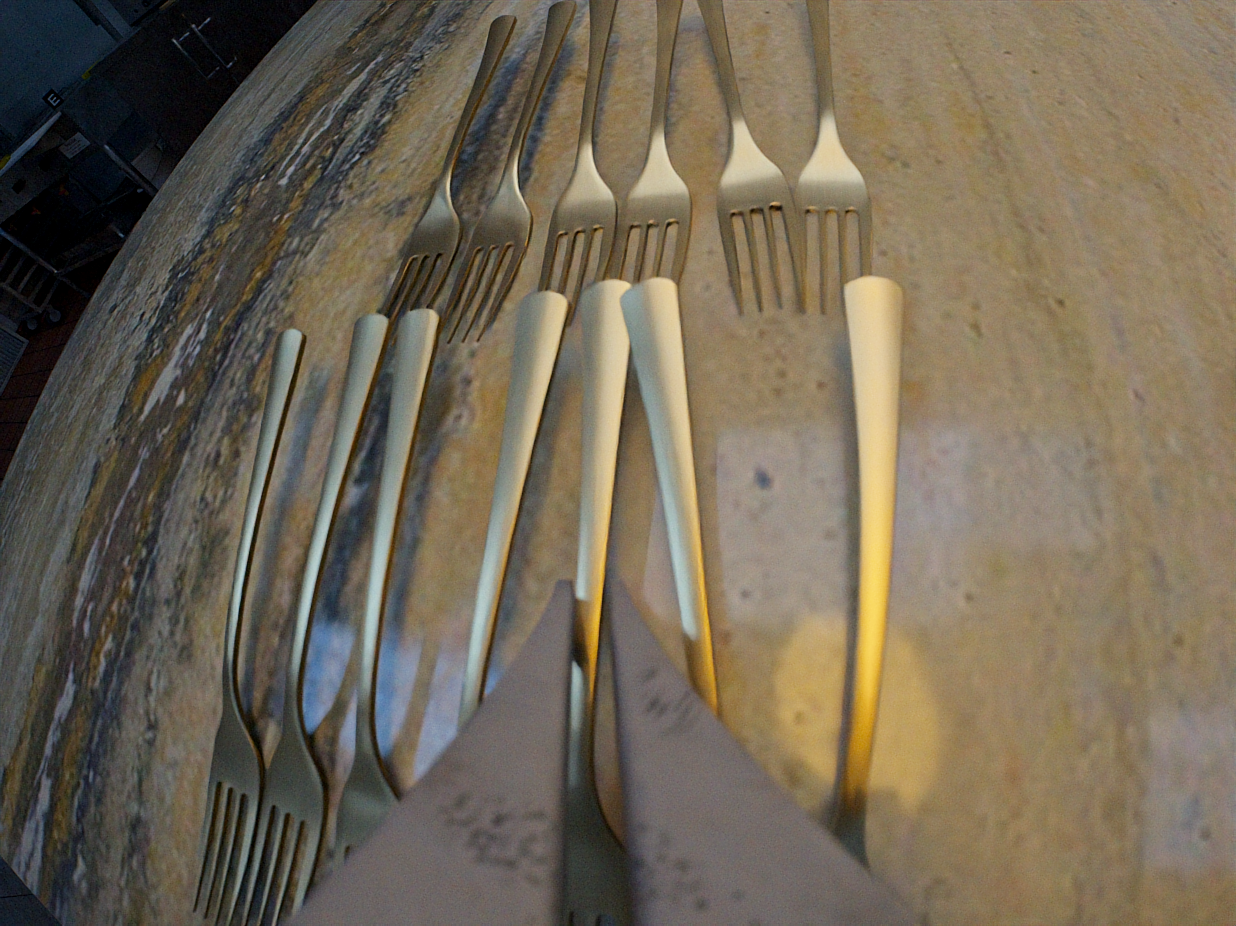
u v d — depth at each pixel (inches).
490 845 2.21
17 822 6.60
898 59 8.41
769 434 6.17
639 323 5.72
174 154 72.16
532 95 9.22
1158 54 7.10
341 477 6.49
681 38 10.21
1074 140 6.75
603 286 6.10
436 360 7.94
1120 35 7.52
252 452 8.32
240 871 5.30
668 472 5.26
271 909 5.13
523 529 6.47
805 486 5.82
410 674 6.06
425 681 5.98
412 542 6.78
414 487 7.12
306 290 9.74
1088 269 5.88
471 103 9.68
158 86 47.83
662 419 5.41
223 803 5.80
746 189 7.60
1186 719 3.73
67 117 51.70
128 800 6.24
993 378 5.71
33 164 59.06
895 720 4.64
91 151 57.56
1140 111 6.67
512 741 3.01
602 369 5.89
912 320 6.27
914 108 7.77
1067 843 3.67
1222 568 4.12
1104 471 4.93
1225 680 3.72
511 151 8.82
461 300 8.32
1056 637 4.48
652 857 2.19
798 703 4.96
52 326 100.22
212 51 42.84
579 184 8.39
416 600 6.44
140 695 6.98
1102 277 5.78
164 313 11.52
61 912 5.64
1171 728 3.75
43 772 6.91
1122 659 4.17
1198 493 4.49
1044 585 4.71
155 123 52.80
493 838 2.26
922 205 6.92
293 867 5.28
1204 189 5.81
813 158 7.42
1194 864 3.16
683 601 4.87
